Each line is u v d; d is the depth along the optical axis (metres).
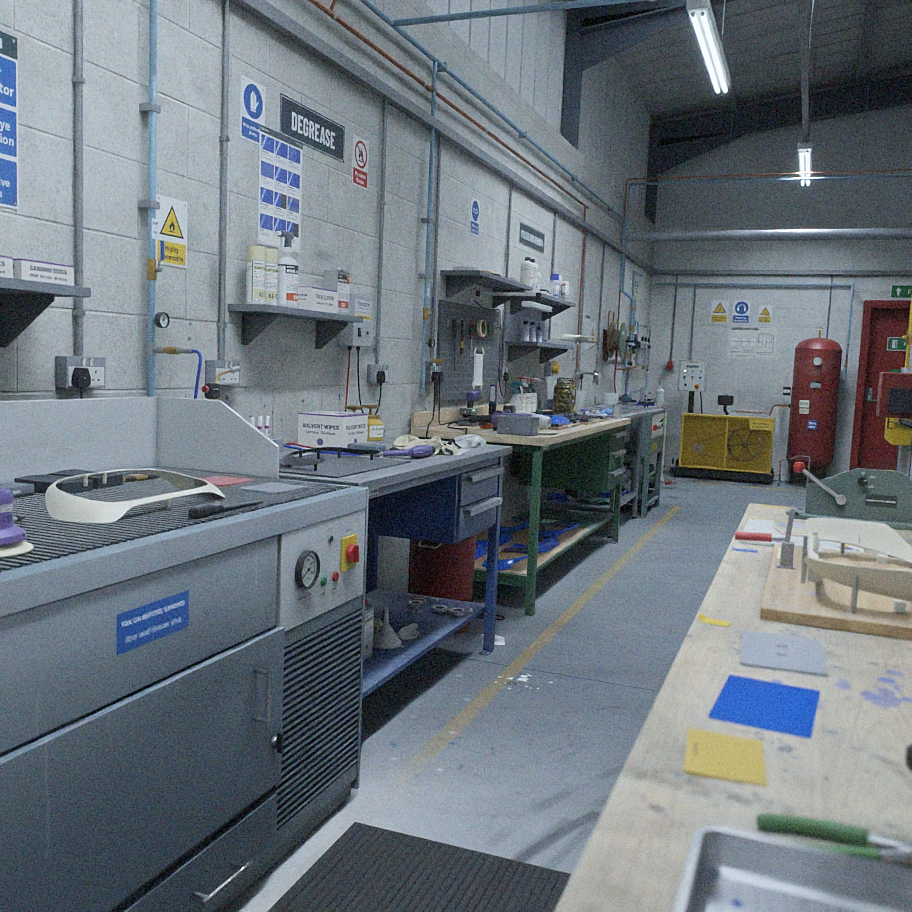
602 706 3.342
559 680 3.598
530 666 3.750
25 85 2.278
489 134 5.304
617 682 3.603
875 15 8.367
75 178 2.439
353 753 2.534
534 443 4.386
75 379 2.436
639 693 3.492
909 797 0.769
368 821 2.442
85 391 2.547
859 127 10.224
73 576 1.485
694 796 0.754
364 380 4.136
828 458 10.093
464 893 2.118
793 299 10.518
